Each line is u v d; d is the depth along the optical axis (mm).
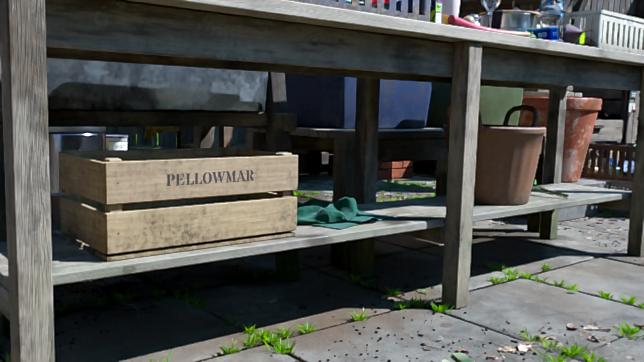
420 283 1815
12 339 959
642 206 2195
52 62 1399
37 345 949
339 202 1536
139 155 1350
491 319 1520
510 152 1793
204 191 1184
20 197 911
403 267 1992
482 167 1815
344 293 1700
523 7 3871
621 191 2253
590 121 2891
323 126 2082
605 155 3443
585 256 2208
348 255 1948
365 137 1799
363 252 1840
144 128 3825
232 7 1085
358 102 1812
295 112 2179
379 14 1303
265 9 1125
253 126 1778
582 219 2948
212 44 1135
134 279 1781
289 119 1764
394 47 1420
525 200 1871
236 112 1741
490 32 1534
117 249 1089
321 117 2082
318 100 2082
